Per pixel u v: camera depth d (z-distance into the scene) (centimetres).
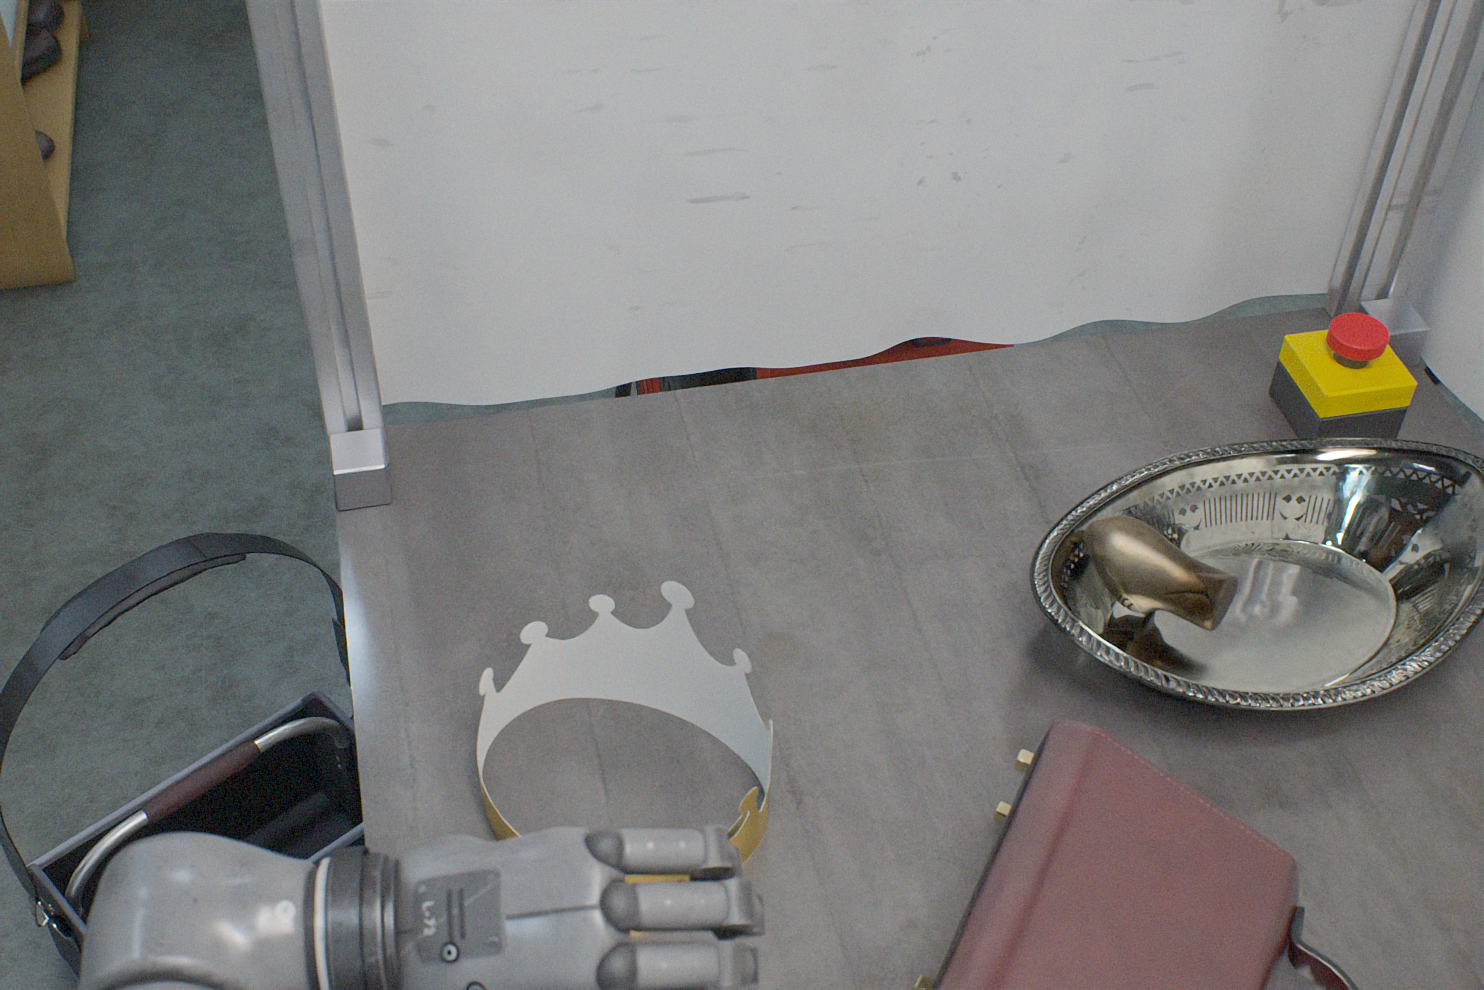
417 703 110.6
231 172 285.7
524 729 109.2
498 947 70.4
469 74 112.0
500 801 105.4
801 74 116.6
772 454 127.0
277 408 245.2
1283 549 120.5
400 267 122.4
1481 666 113.3
